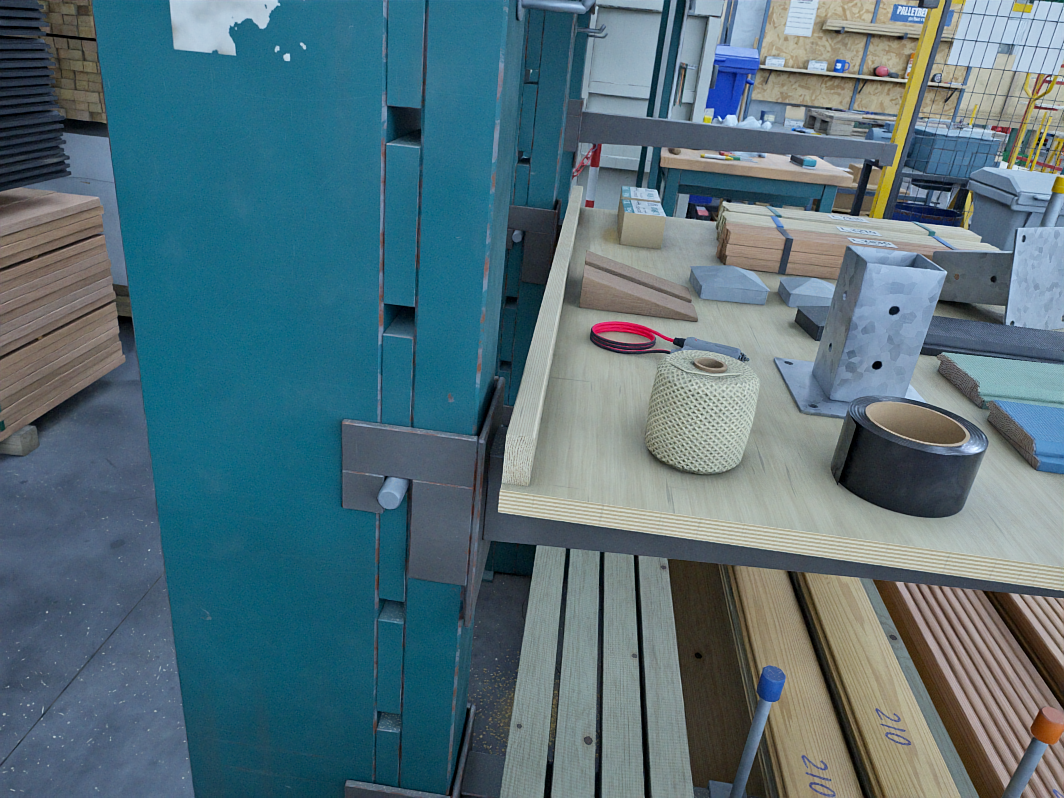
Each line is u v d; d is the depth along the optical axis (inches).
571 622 43.42
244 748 33.59
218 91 22.13
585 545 28.67
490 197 22.57
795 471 26.74
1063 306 45.34
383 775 33.37
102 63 22.16
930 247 52.41
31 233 86.91
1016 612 46.14
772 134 94.92
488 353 26.64
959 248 53.02
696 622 58.35
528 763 34.72
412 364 25.10
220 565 29.44
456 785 33.76
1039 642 43.69
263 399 26.20
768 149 95.68
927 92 241.84
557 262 42.22
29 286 87.68
